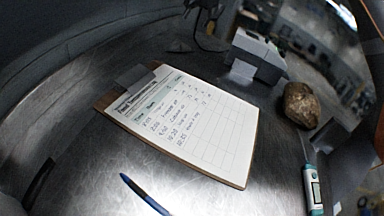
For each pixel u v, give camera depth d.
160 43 0.498
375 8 0.088
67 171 0.161
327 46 4.692
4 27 0.056
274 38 4.962
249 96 0.410
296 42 4.894
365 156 0.230
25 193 0.092
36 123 0.181
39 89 0.176
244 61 0.471
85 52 0.267
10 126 0.116
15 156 0.121
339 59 4.372
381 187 1.435
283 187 0.239
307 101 0.352
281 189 0.236
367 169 0.218
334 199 0.276
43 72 0.184
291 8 4.451
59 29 0.179
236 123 0.316
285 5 4.479
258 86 0.466
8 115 0.110
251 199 0.213
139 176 0.199
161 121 0.271
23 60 0.126
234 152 0.265
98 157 0.196
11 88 0.115
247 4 4.878
